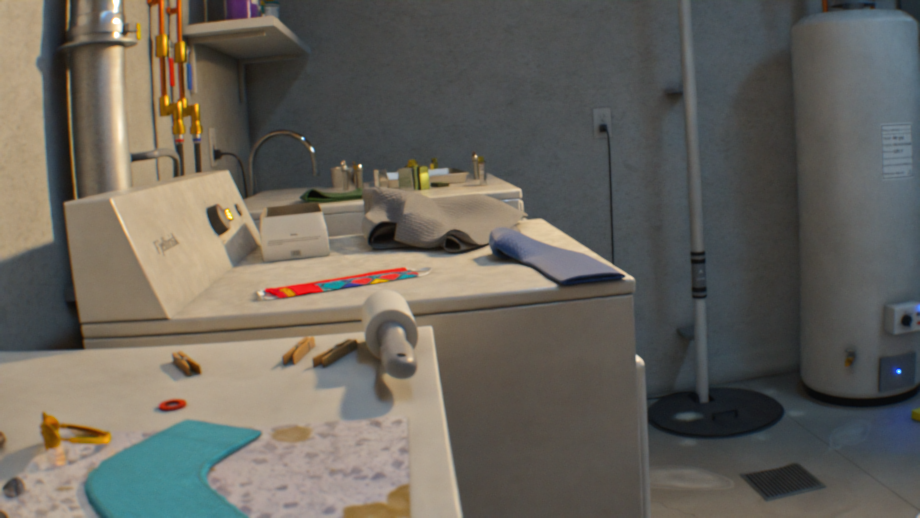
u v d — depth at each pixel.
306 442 0.541
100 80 1.096
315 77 2.834
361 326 0.923
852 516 2.028
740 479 2.353
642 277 3.156
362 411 0.613
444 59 2.925
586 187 3.077
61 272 1.086
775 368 3.316
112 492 0.426
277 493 0.456
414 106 2.918
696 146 2.950
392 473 0.488
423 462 0.511
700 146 3.156
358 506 0.440
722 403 2.998
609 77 3.057
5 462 0.457
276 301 0.958
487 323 0.953
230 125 2.481
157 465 0.477
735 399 3.029
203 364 0.752
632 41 3.063
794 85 2.947
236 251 1.311
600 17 3.029
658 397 3.139
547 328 0.969
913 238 2.761
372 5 2.852
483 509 0.974
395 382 0.686
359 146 2.890
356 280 1.046
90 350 0.801
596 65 3.043
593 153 3.071
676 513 2.172
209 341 0.886
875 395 2.803
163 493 0.434
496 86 2.973
